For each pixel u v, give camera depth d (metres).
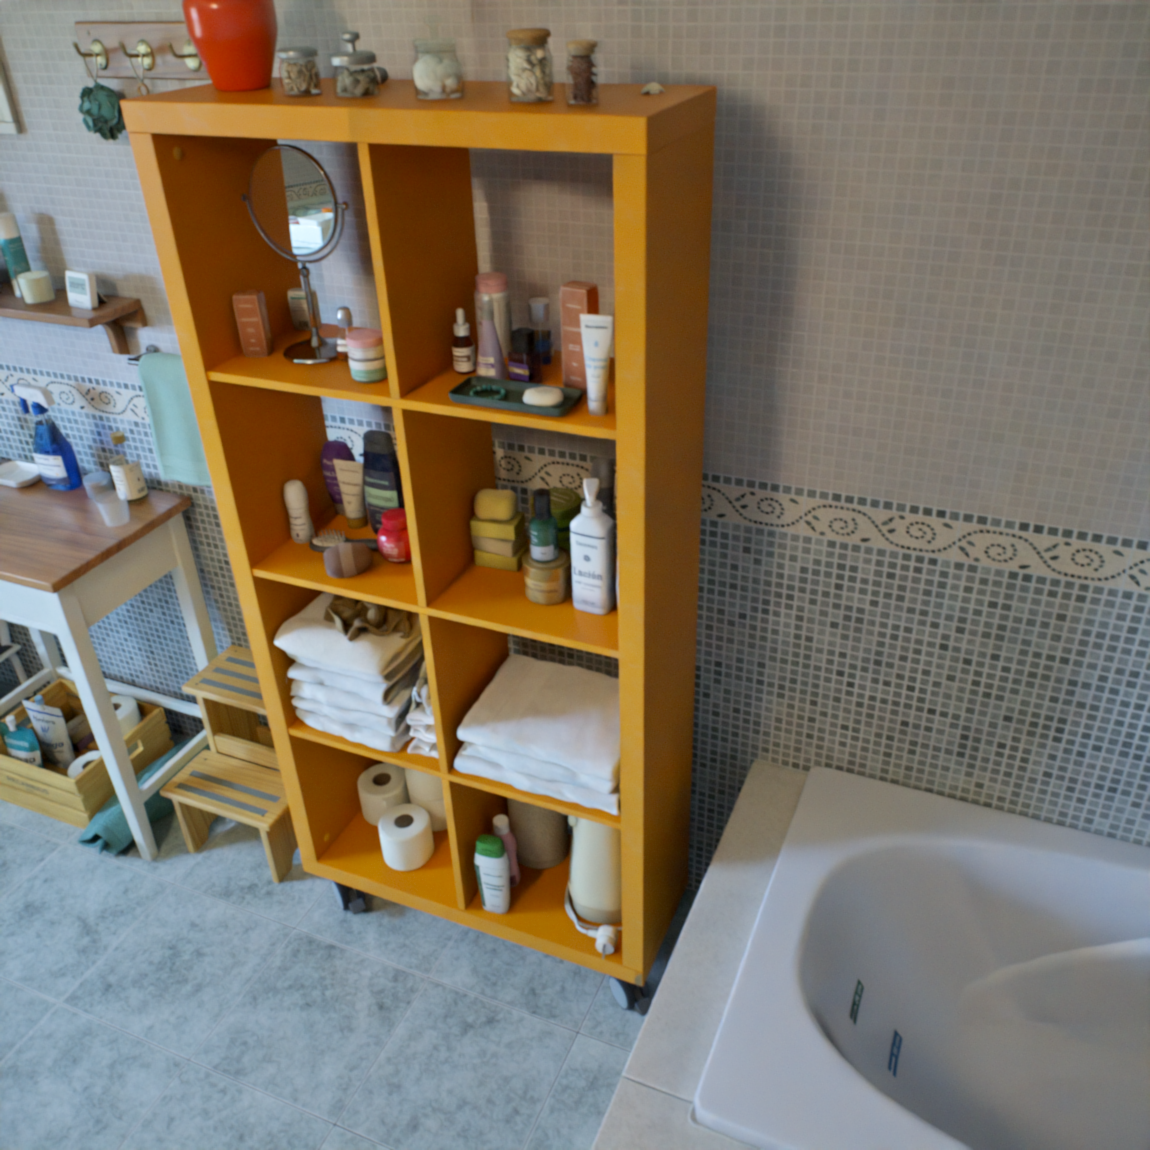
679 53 1.487
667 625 1.696
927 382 1.579
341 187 1.815
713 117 1.427
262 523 1.878
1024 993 1.900
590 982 2.154
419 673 2.035
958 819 1.892
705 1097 1.457
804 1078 1.477
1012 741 1.831
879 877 1.847
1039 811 1.881
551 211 1.683
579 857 2.029
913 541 1.717
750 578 1.879
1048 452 1.559
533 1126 1.898
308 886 2.396
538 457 1.932
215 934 2.288
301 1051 2.040
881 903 1.854
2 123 2.025
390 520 1.818
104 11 1.828
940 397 1.582
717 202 1.570
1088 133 1.339
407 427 1.584
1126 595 1.620
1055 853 1.819
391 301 1.482
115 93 1.870
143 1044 2.064
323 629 1.948
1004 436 1.573
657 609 1.624
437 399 1.546
